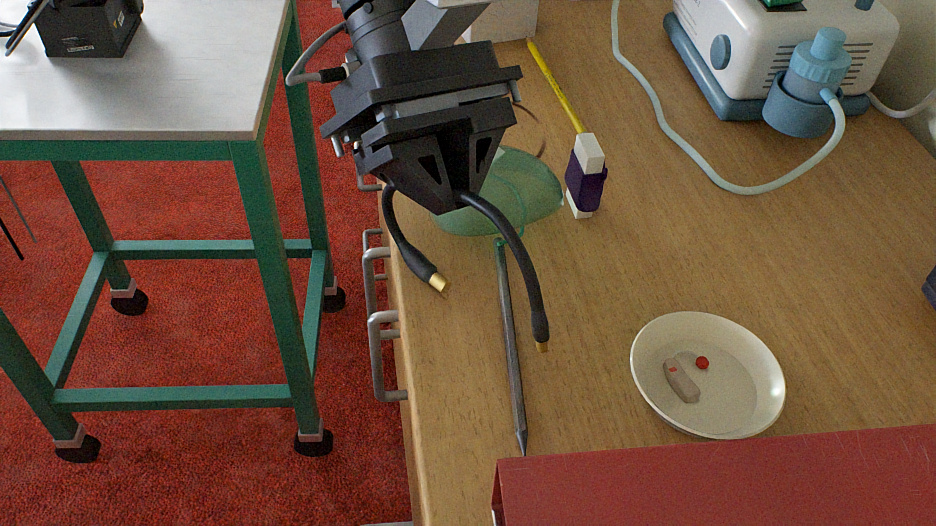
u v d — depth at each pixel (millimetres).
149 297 1591
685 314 472
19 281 1606
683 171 605
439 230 544
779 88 591
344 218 1790
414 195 427
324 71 408
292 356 1111
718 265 532
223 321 1555
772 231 559
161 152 821
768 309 505
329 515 1273
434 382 451
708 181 598
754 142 637
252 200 878
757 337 460
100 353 1485
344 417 1408
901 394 460
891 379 468
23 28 808
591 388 453
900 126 664
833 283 524
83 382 1436
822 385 462
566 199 574
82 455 1297
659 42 749
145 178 1859
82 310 1301
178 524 1250
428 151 414
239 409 1410
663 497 351
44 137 796
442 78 395
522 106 659
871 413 450
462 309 492
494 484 379
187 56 899
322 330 1550
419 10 378
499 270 509
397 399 742
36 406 1171
